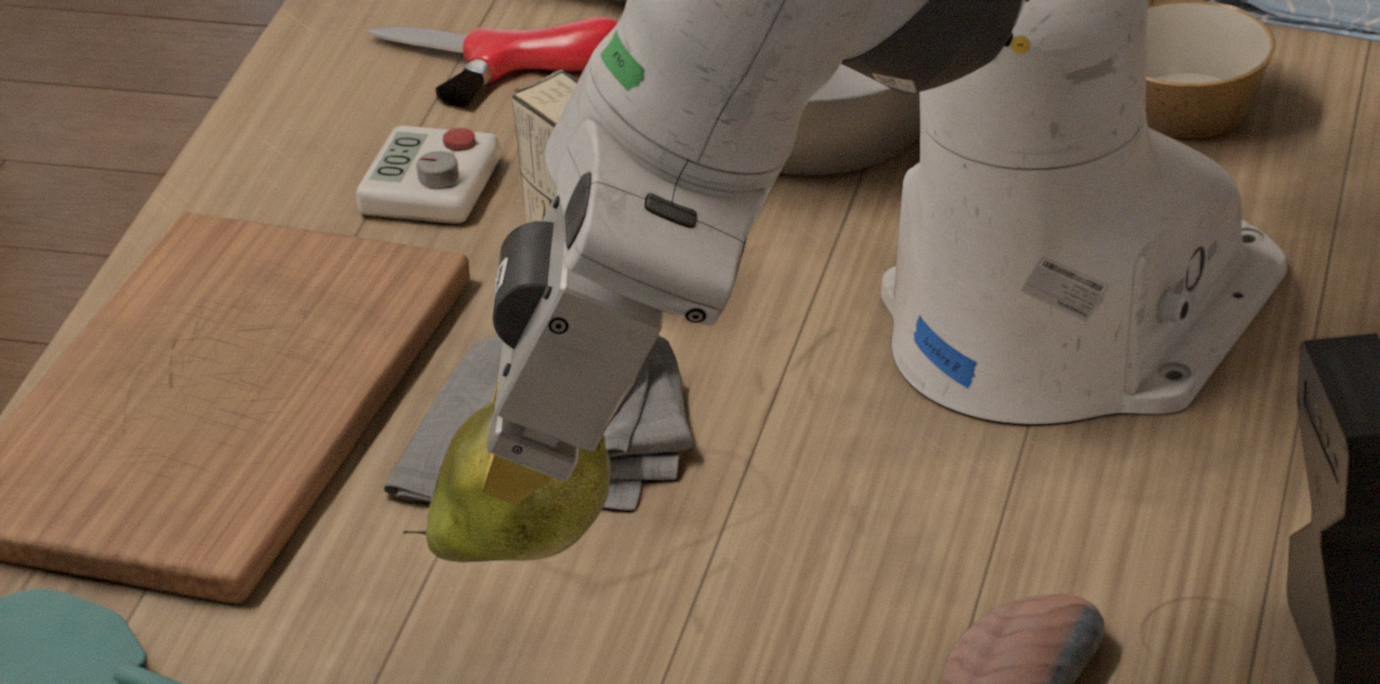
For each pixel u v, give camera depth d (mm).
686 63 1377
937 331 1799
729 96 1382
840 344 1858
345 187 2011
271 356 1842
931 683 1631
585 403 1452
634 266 1371
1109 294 1761
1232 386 1809
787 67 1375
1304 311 1861
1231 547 1702
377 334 1853
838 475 1765
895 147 1988
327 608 1700
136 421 1801
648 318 1431
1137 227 1764
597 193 1382
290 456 1769
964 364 1791
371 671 1660
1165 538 1710
